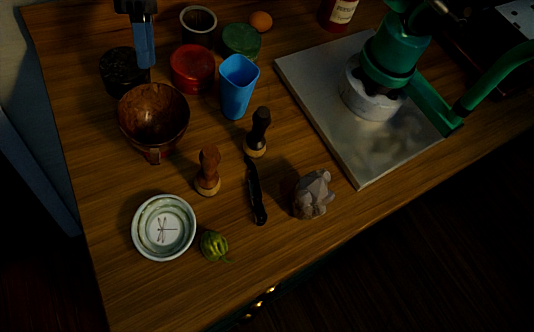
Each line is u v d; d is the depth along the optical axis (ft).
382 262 4.879
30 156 2.844
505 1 2.706
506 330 4.742
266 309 4.242
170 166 1.874
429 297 4.757
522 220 5.789
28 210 3.444
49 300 3.821
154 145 1.625
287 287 3.611
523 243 5.551
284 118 2.212
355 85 2.194
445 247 5.216
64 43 2.155
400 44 1.894
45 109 2.625
